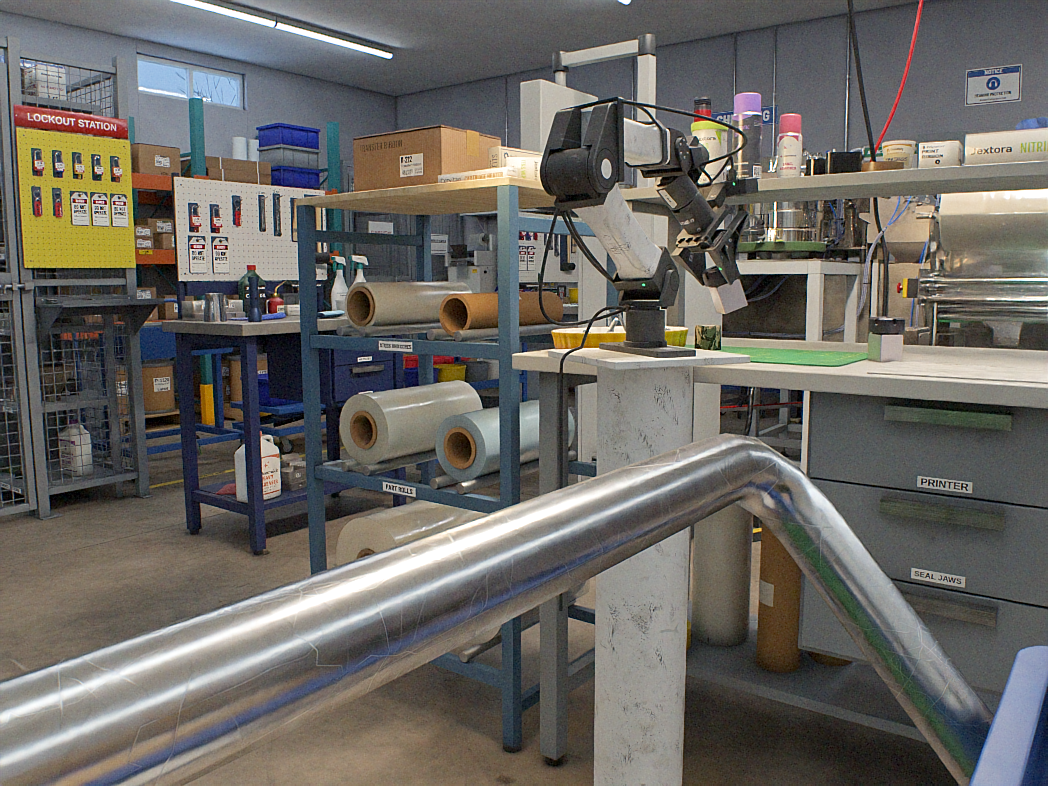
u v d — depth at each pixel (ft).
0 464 13.919
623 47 10.078
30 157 11.750
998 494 4.071
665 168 4.453
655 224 9.769
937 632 4.310
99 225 12.620
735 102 6.112
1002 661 4.132
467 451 6.597
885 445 4.377
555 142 3.839
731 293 4.787
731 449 0.917
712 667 6.145
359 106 28.454
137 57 22.316
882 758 5.990
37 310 12.052
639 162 4.258
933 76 19.395
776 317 13.049
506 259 5.702
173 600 9.144
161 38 22.076
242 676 0.419
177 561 10.447
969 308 10.857
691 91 23.085
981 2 18.597
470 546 0.579
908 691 0.918
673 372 4.253
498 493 13.831
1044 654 0.979
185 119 23.410
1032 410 3.943
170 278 23.447
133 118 21.881
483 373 14.227
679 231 7.111
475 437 6.264
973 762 0.882
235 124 24.706
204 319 10.644
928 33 19.347
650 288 4.372
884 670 0.936
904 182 5.287
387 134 6.894
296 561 10.466
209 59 23.840
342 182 24.240
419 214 8.004
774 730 6.418
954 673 0.913
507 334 5.766
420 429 7.041
